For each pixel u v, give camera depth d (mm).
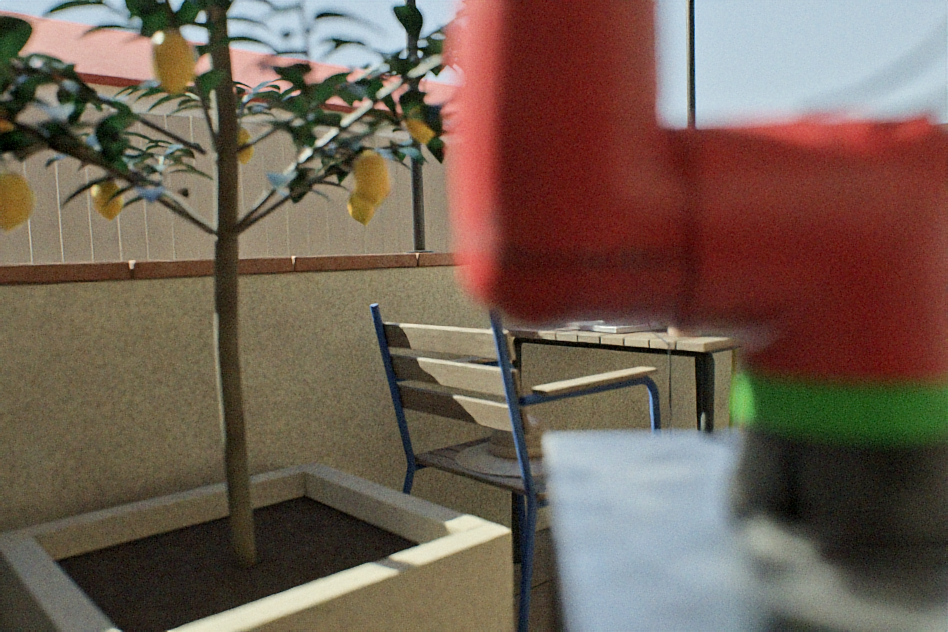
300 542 1505
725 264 415
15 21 866
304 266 1966
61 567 1416
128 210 4160
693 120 447
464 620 1303
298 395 1983
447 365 1716
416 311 2228
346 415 2083
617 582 399
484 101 398
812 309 428
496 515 2480
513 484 1680
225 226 1332
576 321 452
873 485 420
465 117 415
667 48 403
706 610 364
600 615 363
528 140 393
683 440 693
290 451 1974
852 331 419
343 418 2077
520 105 387
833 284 418
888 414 417
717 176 413
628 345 1884
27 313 1560
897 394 416
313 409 2014
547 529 2625
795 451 443
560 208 407
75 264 1606
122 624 1180
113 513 1539
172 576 1359
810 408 435
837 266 414
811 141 421
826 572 402
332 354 2046
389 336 1860
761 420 464
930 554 412
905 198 407
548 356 2615
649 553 436
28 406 1569
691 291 426
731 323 444
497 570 1351
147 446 1732
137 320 1706
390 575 1196
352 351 2087
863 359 418
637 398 2965
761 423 464
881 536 415
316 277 2004
